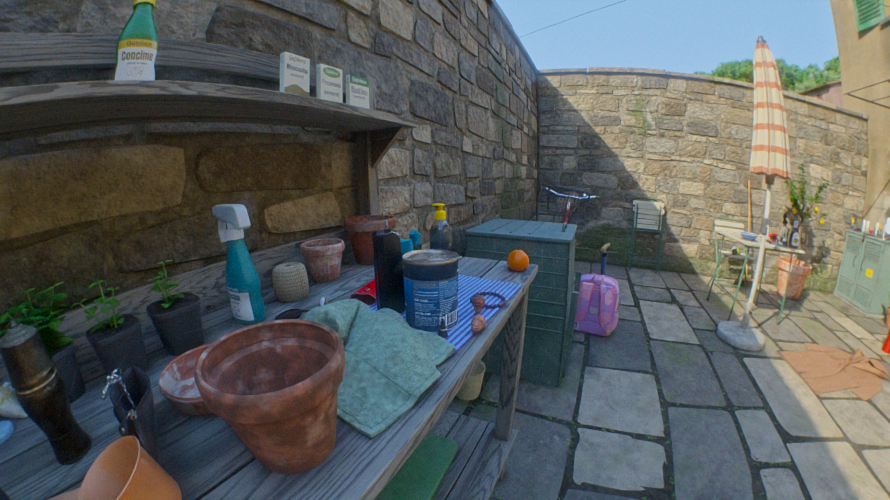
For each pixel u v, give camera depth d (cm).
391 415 30.2
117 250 41.0
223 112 47.6
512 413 93.6
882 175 121.5
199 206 56.5
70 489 12.4
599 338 203.4
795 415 87.3
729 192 280.8
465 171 180.3
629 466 99.1
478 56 182.8
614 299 195.3
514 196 291.1
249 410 17.7
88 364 31.9
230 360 25.3
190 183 53.8
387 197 116.1
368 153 93.2
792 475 59.2
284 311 53.1
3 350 10.7
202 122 52.5
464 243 189.2
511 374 89.0
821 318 166.2
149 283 45.5
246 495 19.5
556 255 145.5
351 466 24.1
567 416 134.3
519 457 113.8
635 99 311.4
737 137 257.3
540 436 124.1
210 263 60.5
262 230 72.3
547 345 155.9
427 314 47.5
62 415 15.6
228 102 42.3
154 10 34.5
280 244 77.8
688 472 86.8
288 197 78.1
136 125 40.5
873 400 60.6
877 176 130.2
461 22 154.2
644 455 102.5
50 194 27.3
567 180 381.1
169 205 49.8
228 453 23.6
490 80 205.5
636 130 322.7
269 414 18.2
